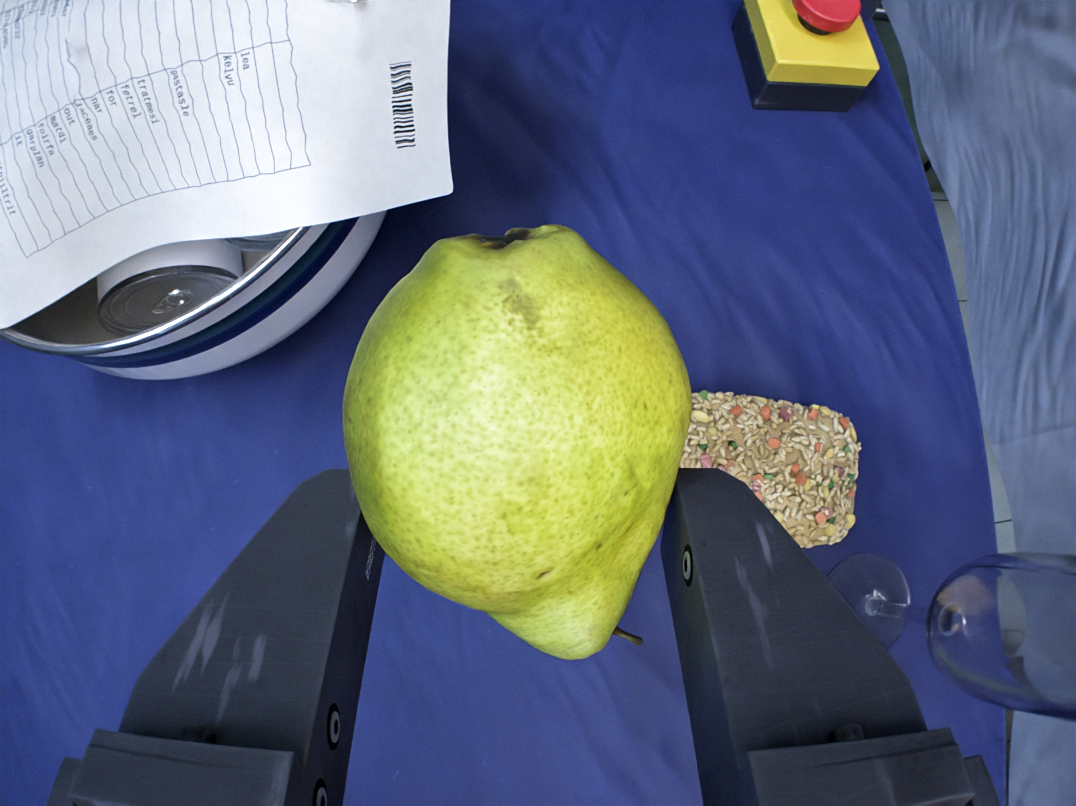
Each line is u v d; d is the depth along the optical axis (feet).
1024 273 1.136
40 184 0.796
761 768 0.309
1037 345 1.103
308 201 0.862
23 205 0.799
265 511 1.239
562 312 0.410
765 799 0.295
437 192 0.980
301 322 1.092
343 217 0.890
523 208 1.343
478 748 1.183
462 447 0.390
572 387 0.401
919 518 1.266
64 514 1.225
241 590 0.420
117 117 0.778
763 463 1.156
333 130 0.855
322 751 0.359
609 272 0.444
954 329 1.330
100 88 0.743
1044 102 0.994
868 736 0.341
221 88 0.788
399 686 1.197
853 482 1.202
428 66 0.886
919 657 1.222
